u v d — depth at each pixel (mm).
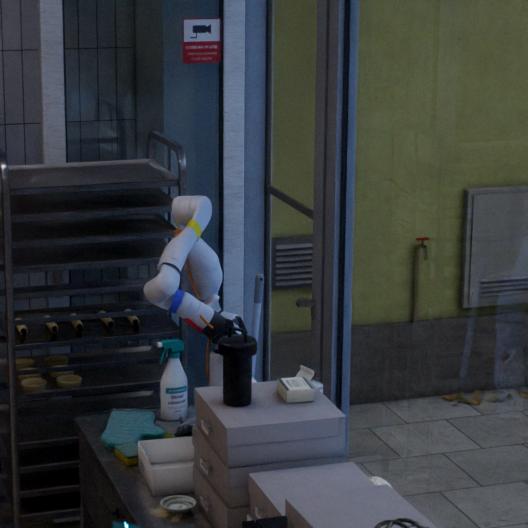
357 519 3197
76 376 5319
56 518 5749
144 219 5417
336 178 5027
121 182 5083
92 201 5282
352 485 3671
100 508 4480
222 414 3835
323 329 5240
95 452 4446
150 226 5310
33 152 6218
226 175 5874
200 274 4580
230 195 5899
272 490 3637
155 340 5700
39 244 5036
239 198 5914
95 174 5293
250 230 6033
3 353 6387
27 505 5379
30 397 5157
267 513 3607
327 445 3838
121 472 4297
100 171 5348
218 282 4611
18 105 6151
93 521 4637
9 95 6130
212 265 4575
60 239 5067
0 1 6029
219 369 4709
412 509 3250
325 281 5187
